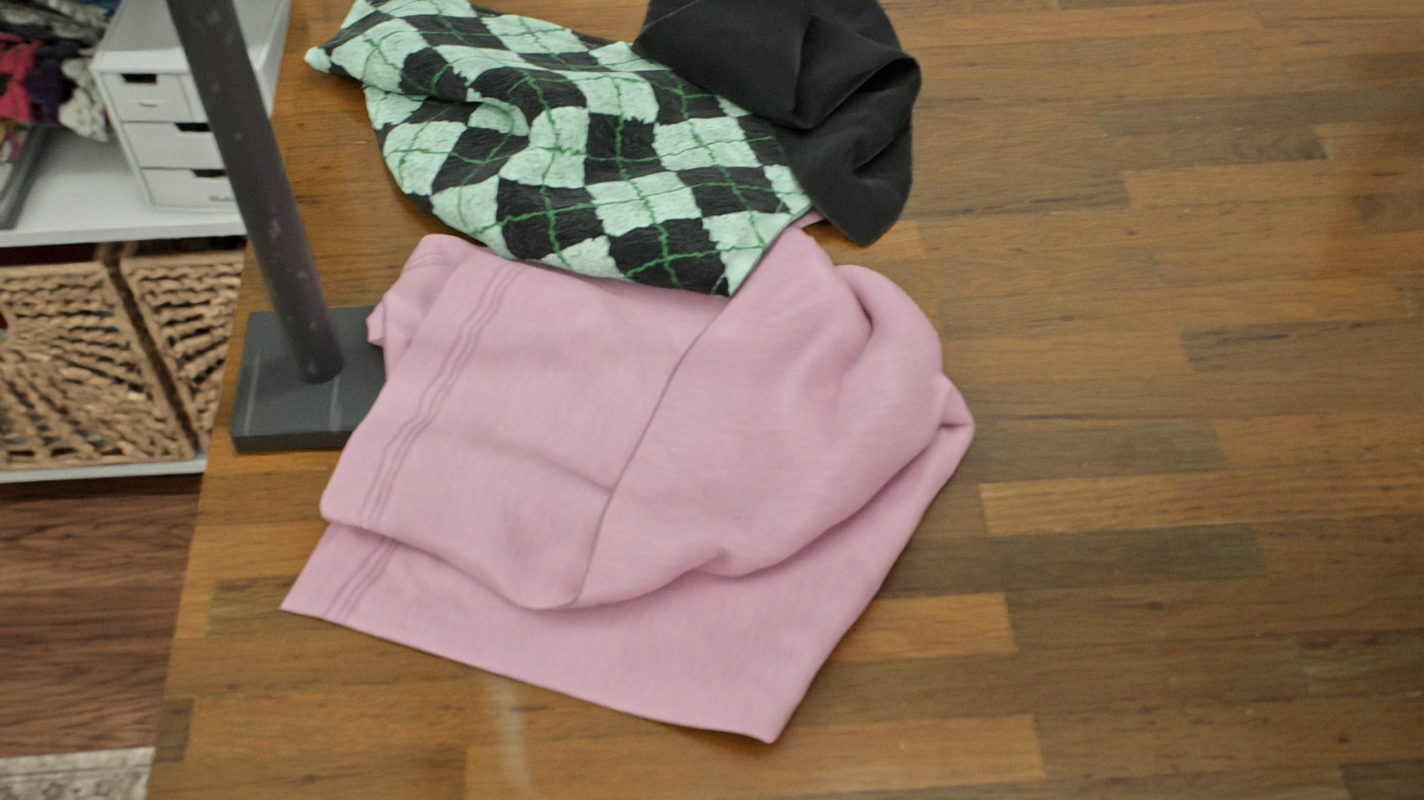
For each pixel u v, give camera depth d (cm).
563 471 47.8
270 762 43.9
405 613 46.4
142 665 144.2
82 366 140.1
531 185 55.6
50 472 152.1
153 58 113.8
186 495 157.2
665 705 44.3
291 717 44.9
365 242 57.9
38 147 129.6
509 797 43.0
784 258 53.5
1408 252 55.6
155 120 117.5
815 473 46.4
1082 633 45.8
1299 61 63.0
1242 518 48.3
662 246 53.4
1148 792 42.4
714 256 53.5
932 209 58.0
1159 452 50.1
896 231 57.3
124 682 143.1
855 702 44.5
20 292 130.9
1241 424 50.7
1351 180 58.2
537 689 45.2
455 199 56.1
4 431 149.4
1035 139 60.4
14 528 155.2
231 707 45.2
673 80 61.6
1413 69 62.4
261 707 45.1
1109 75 62.8
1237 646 45.3
